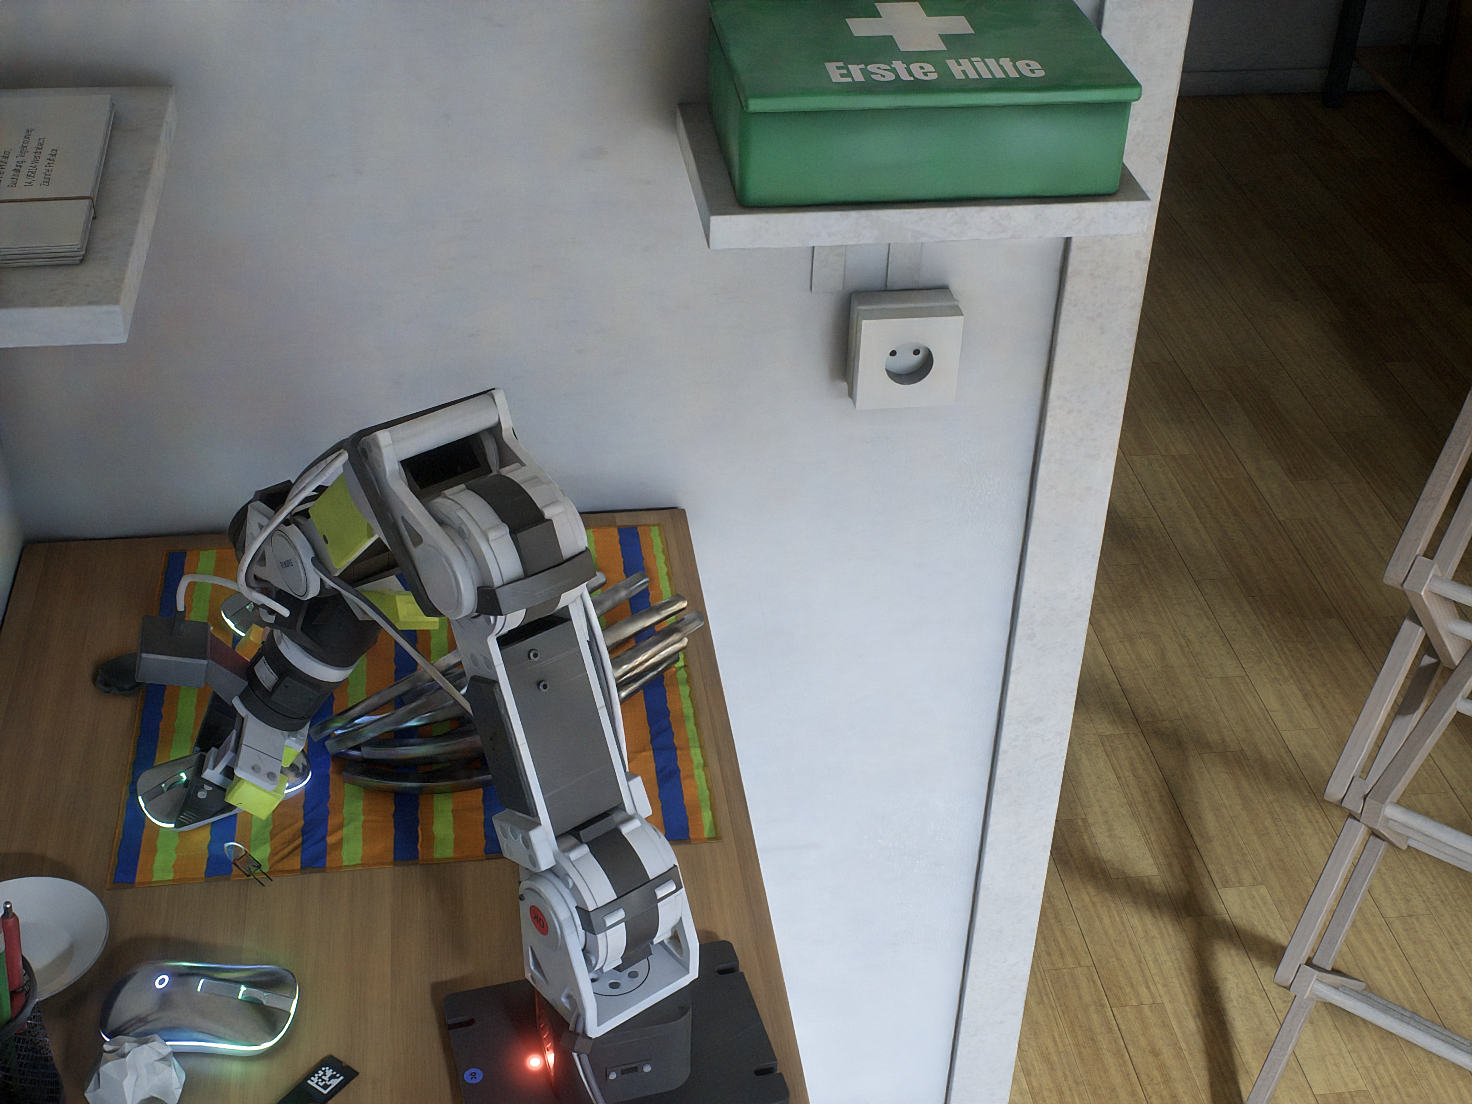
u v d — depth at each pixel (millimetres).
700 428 1583
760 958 1208
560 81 1396
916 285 1531
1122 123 1277
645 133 1428
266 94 1371
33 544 1543
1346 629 3008
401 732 1371
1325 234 4151
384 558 1171
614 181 1447
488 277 1478
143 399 1497
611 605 1386
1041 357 1590
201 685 1227
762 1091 1113
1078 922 2482
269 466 1547
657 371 1547
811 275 1516
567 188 1445
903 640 1744
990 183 1288
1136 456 3401
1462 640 2008
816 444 1609
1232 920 2494
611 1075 1085
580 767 1046
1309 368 3675
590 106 1410
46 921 1204
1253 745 2776
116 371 1480
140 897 1235
